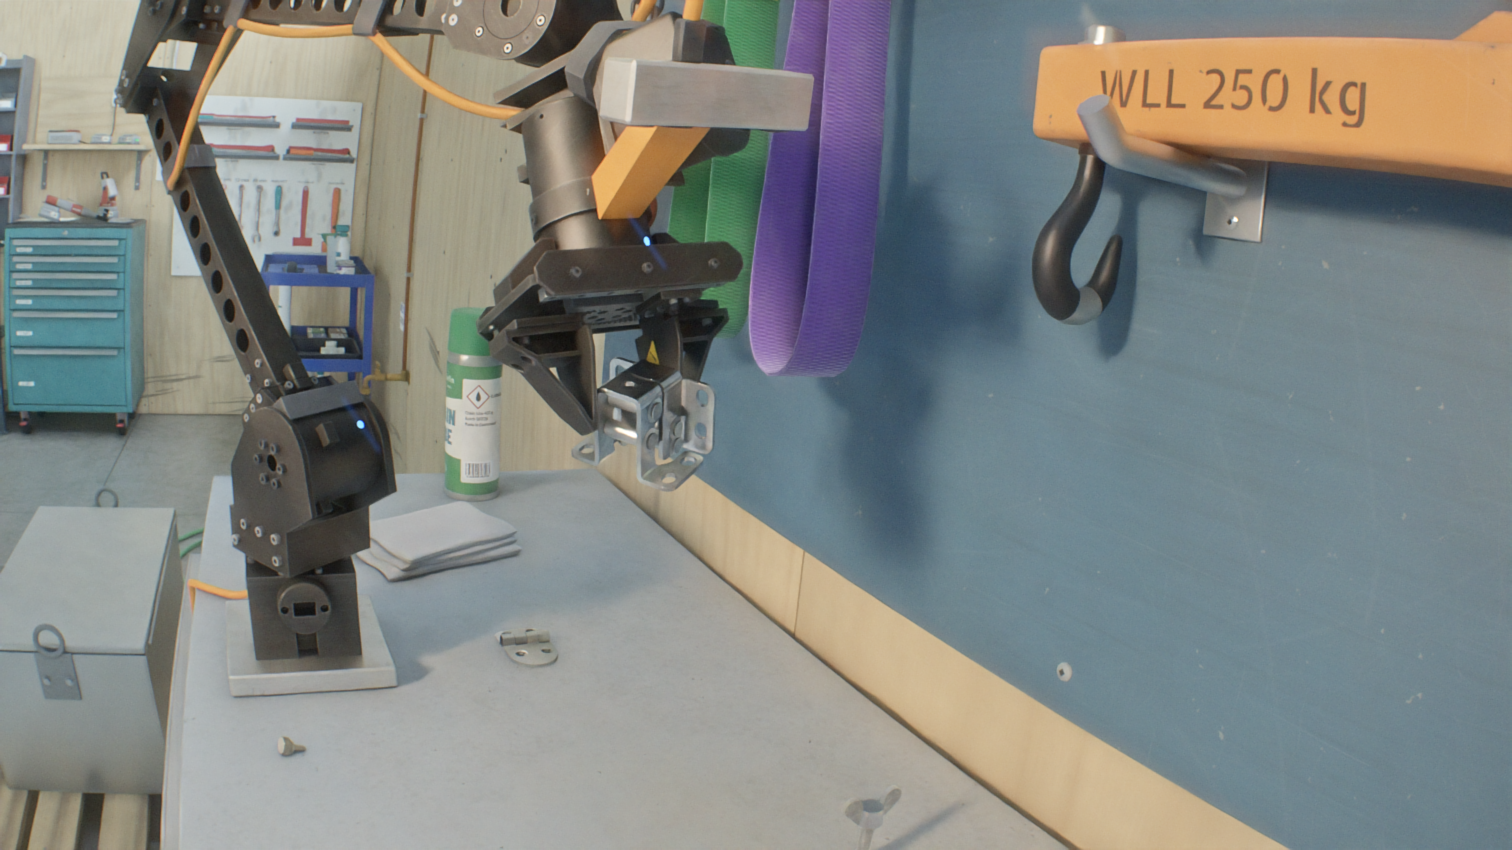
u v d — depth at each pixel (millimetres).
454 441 1001
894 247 672
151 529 1673
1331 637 373
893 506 670
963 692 619
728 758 584
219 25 586
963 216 608
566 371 453
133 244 3407
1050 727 547
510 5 453
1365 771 346
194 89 646
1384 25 348
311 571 580
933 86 633
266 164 4034
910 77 655
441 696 601
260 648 557
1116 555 494
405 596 748
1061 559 530
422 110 2679
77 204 3239
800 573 803
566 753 561
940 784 573
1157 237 473
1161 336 472
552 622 750
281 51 3971
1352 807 348
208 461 3444
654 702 645
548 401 442
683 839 489
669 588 856
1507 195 302
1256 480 418
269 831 409
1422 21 330
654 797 528
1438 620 325
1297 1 388
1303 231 395
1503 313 306
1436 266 334
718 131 427
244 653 561
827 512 742
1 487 2611
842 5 604
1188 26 448
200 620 618
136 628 1272
